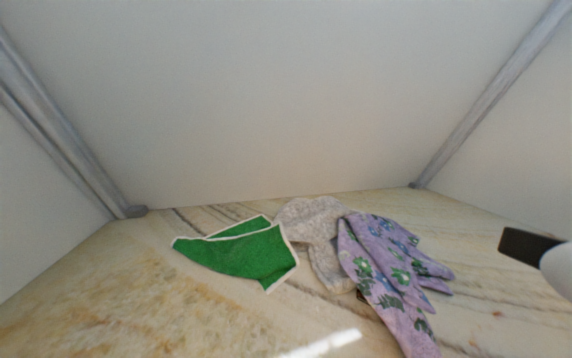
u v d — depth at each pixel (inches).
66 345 5.31
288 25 8.48
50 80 7.41
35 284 7.13
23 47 6.65
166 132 10.03
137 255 8.88
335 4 8.47
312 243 9.20
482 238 11.90
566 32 11.71
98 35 6.99
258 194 15.47
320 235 9.75
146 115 9.21
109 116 8.79
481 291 7.89
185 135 10.44
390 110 13.60
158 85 8.55
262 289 7.43
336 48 9.72
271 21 8.21
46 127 7.58
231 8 7.56
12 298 6.55
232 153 12.11
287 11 8.14
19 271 6.89
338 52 9.88
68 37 6.80
